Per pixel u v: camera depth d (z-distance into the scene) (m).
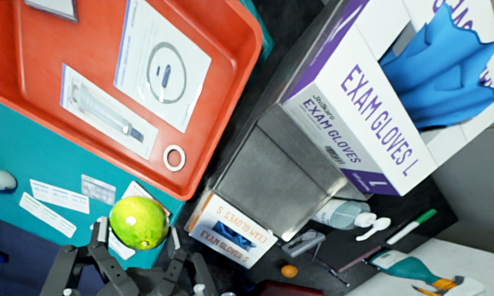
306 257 0.573
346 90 0.176
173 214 0.476
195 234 0.429
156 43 0.294
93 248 0.128
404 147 0.207
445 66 0.152
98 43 0.293
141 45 0.295
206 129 0.365
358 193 0.290
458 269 0.471
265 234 0.434
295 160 0.326
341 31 0.168
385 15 0.149
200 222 0.412
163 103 0.338
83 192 0.436
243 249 0.459
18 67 0.305
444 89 0.165
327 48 0.180
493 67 0.169
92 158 0.394
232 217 0.405
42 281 1.635
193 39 0.293
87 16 0.277
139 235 0.152
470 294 0.389
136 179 0.422
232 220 0.410
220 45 0.296
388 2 0.145
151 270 0.138
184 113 0.349
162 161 0.398
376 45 0.159
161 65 0.310
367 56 0.163
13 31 0.281
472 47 0.137
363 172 0.248
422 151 0.210
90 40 0.291
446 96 0.166
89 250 0.128
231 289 0.653
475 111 0.173
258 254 0.469
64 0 0.259
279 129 0.269
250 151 0.323
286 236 0.430
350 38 0.156
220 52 0.302
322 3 0.278
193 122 0.358
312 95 0.187
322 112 0.199
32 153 0.386
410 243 0.550
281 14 0.283
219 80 0.323
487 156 0.326
